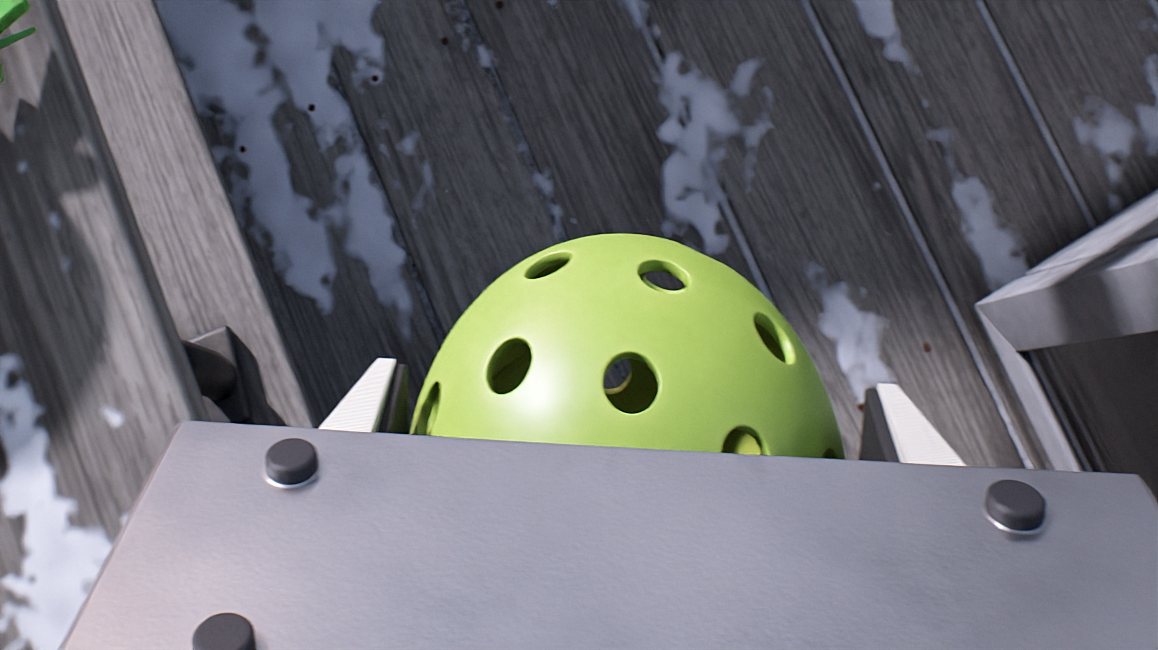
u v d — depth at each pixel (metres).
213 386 0.828
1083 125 1.126
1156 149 1.118
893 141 1.136
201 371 0.777
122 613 0.128
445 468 0.148
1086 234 1.088
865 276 1.118
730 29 1.165
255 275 0.940
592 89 1.165
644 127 1.156
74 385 0.371
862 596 0.127
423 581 0.131
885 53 1.151
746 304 0.204
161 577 0.133
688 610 0.126
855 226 1.126
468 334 0.210
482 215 1.152
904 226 1.123
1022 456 1.084
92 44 0.980
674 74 1.161
